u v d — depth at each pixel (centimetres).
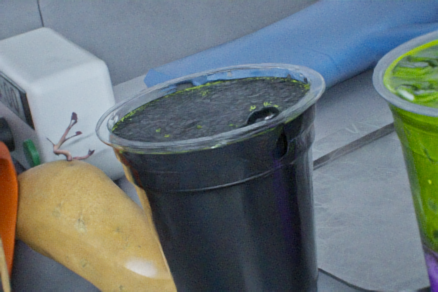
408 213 62.1
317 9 86.1
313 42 80.5
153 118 52.2
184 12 107.0
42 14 99.4
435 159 45.6
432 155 45.6
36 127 68.8
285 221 49.7
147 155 47.9
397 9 83.8
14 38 75.3
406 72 48.2
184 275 51.0
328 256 58.5
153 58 106.4
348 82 79.9
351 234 61.1
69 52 71.1
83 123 69.4
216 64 79.5
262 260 49.8
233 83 54.5
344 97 77.8
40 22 99.5
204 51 82.2
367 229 61.3
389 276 56.0
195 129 49.7
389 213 62.5
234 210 48.6
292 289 51.1
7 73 71.0
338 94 78.4
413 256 58.2
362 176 66.7
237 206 48.5
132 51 105.1
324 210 63.9
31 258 64.9
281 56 79.2
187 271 50.7
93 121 69.6
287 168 49.0
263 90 52.7
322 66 77.8
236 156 47.3
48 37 74.4
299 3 113.7
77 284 61.6
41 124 68.4
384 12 83.5
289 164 49.0
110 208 58.0
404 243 59.5
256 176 48.0
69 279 62.2
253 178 48.0
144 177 49.0
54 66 69.3
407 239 59.8
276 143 47.8
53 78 68.0
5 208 58.9
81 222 57.7
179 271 51.1
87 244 57.6
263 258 49.8
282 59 78.7
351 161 68.7
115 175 71.4
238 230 49.0
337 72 78.1
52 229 58.1
